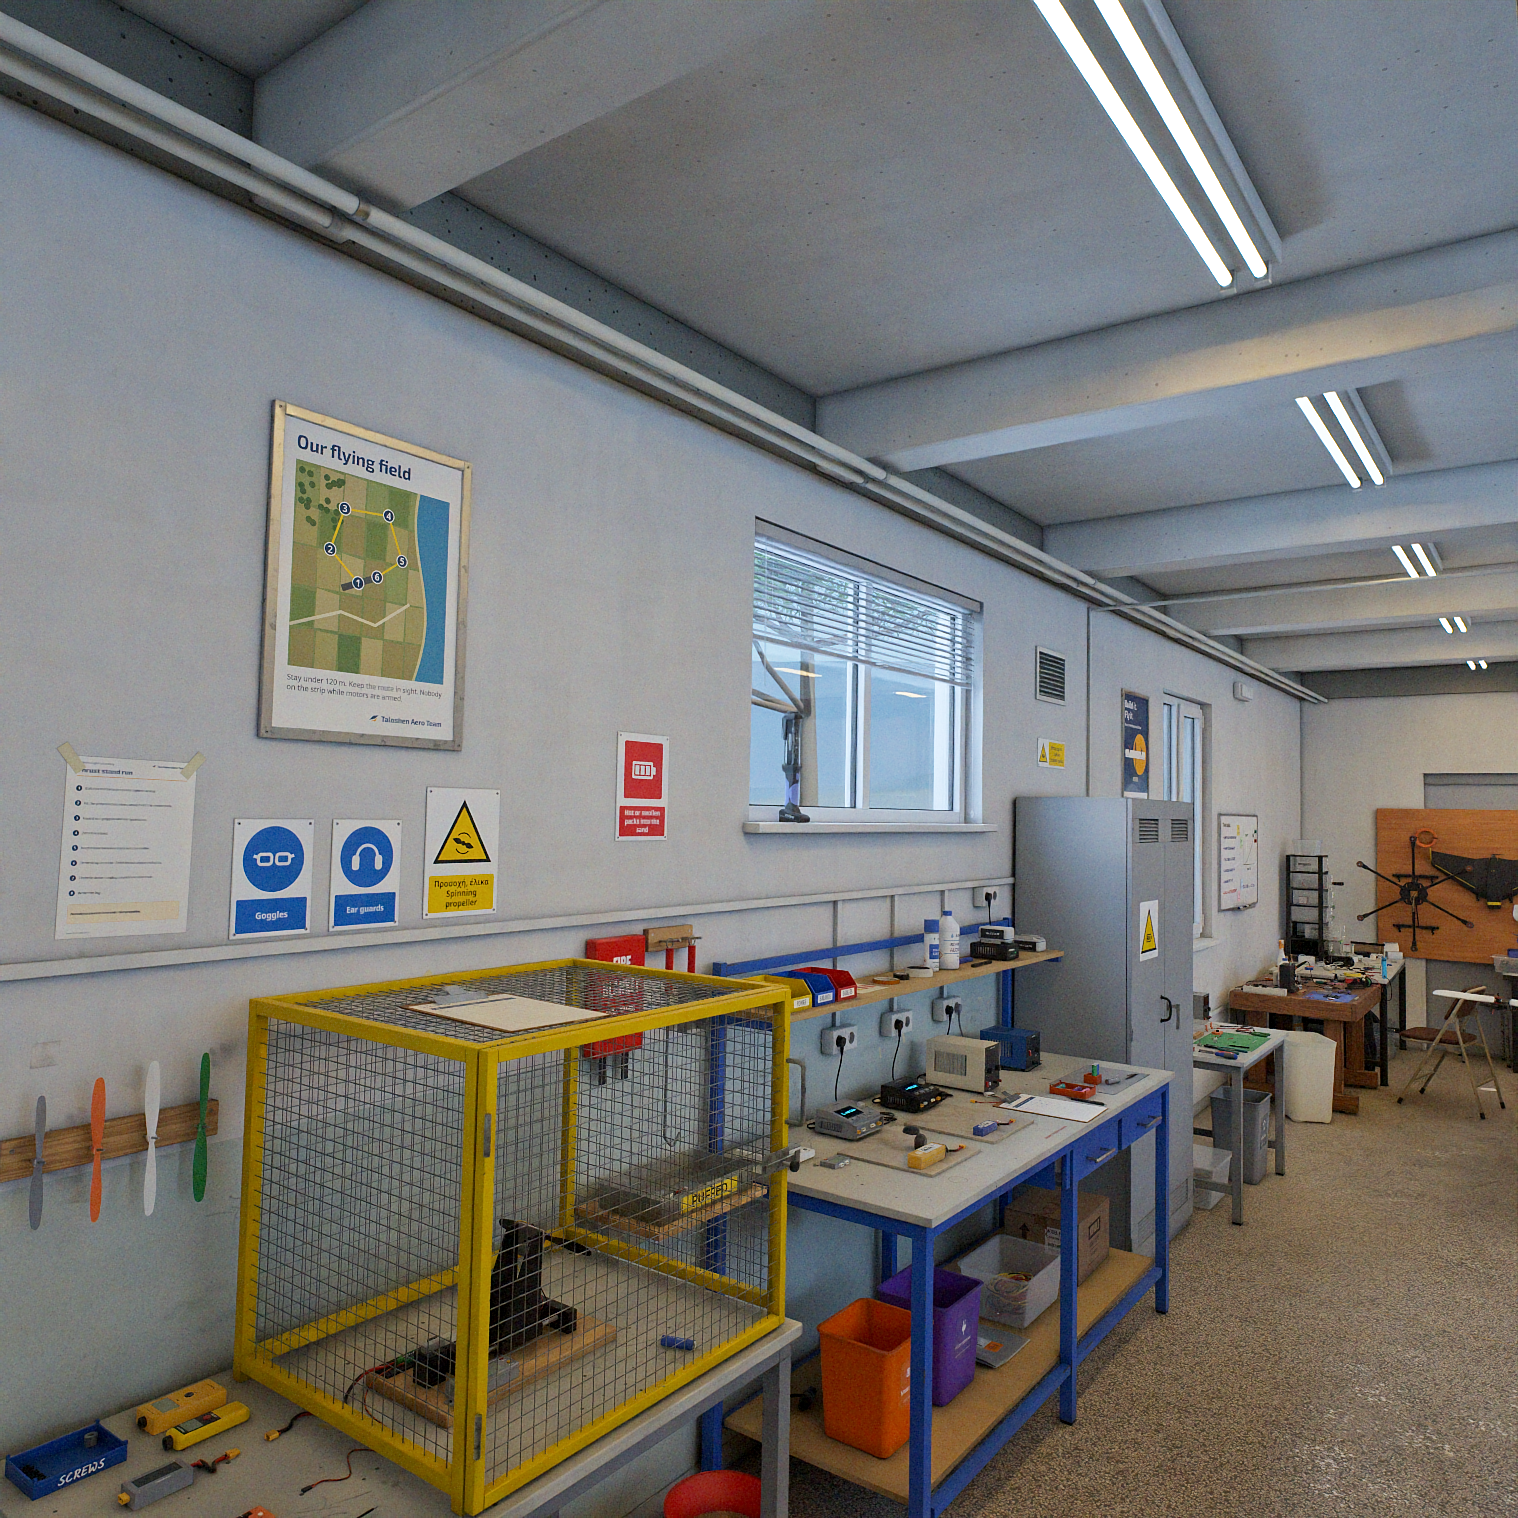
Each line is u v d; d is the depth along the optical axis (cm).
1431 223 247.5
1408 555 529.9
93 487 184.3
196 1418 178.1
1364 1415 350.5
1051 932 468.3
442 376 241.7
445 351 242.4
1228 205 226.0
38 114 178.4
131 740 188.5
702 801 311.5
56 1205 178.3
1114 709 591.7
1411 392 344.4
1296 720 978.6
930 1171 297.8
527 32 161.0
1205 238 239.6
